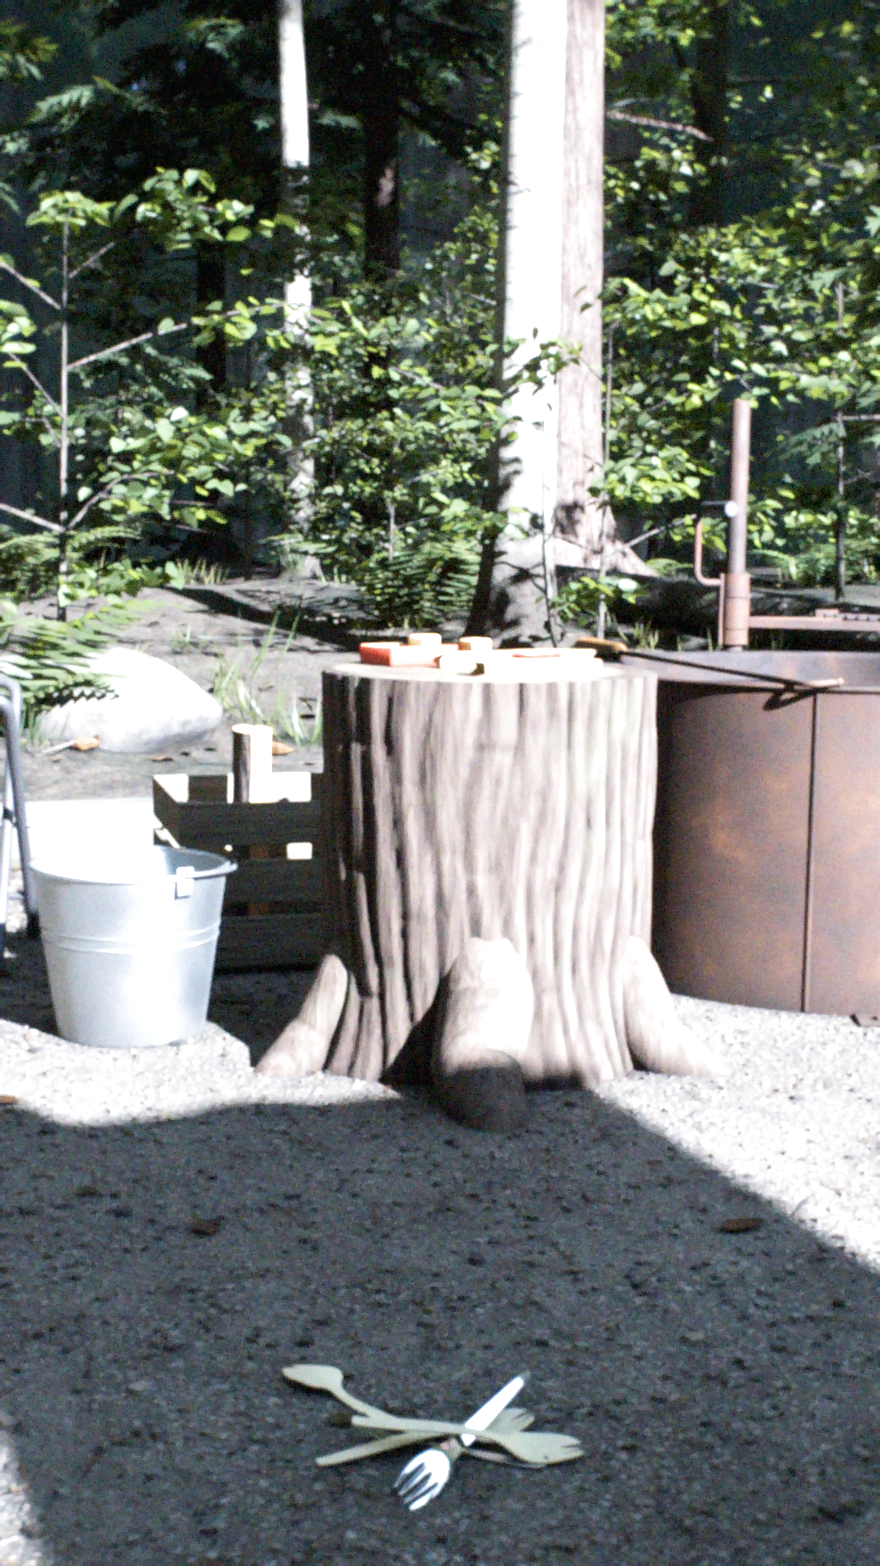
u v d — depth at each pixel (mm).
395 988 2204
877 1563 1179
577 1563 1176
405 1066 2200
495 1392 1411
